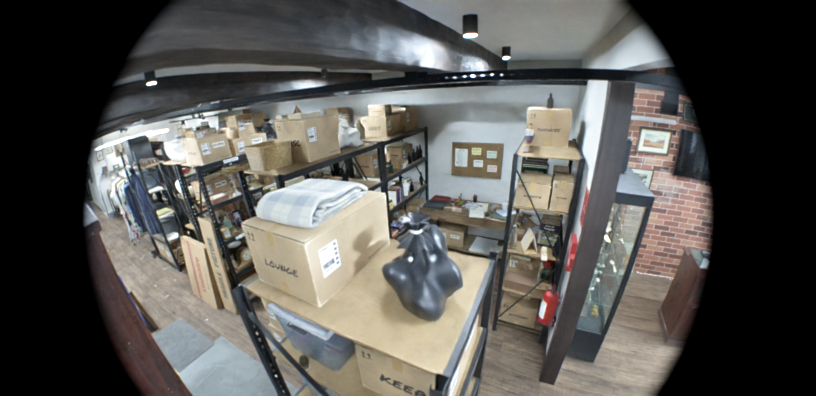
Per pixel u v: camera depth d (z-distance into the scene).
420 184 5.009
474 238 4.908
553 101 3.647
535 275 3.175
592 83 2.301
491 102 4.056
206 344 3.172
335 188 1.208
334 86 1.835
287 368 2.879
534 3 1.139
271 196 1.117
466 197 4.860
